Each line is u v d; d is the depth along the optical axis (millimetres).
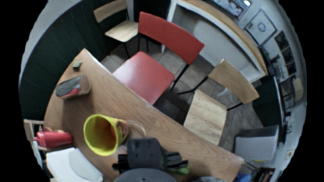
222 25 475
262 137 469
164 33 447
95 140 124
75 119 194
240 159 235
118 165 120
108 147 135
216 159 233
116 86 269
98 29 673
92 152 173
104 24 695
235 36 463
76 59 267
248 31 1494
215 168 217
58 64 390
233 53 800
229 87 479
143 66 645
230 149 948
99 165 160
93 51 832
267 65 1328
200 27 850
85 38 589
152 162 86
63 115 177
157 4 680
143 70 634
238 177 249
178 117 1016
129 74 604
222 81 471
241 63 797
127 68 617
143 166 81
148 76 624
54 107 164
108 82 268
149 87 598
